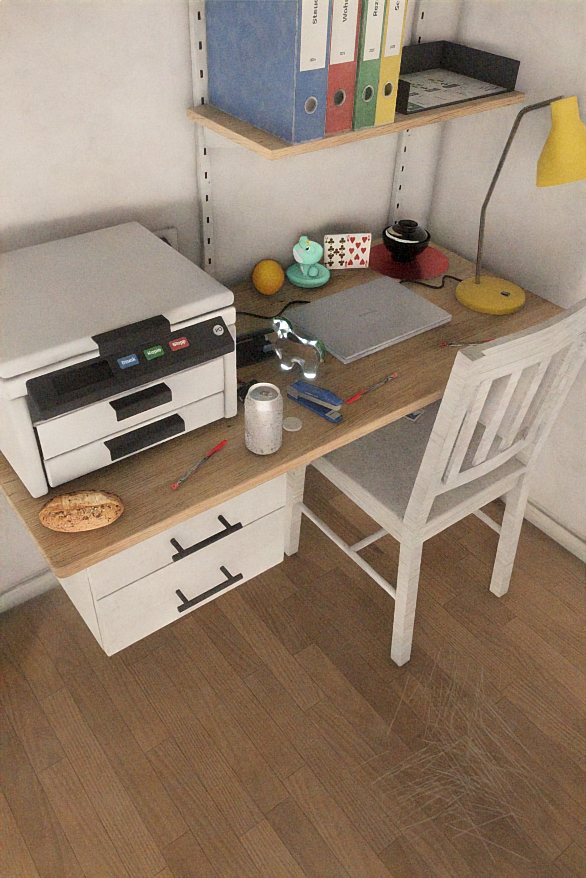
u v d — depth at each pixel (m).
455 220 2.067
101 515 1.157
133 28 1.368
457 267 1.913
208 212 1.658
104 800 1.580
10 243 1.441
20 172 1.382
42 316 1.155
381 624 1.945
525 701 1.787
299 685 1.801
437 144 2.007
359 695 1.785
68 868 1.478
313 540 2.166
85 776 1.618
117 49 1.371
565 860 1.517
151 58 1.417
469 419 1.398
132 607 1.303
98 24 1.329
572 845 1.540
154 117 1.482
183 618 1.941
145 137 1.493
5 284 1.229
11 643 1.869
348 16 1.277
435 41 1.740
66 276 1.257
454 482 1.560
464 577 2.076
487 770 1.654
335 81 1.331
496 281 1.811
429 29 1.784
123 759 1.649
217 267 1.776
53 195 1.442
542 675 1.843
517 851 1.527
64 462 1.203
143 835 1.528
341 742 1.693
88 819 1.550
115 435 1.239
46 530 1.169
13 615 1.934
